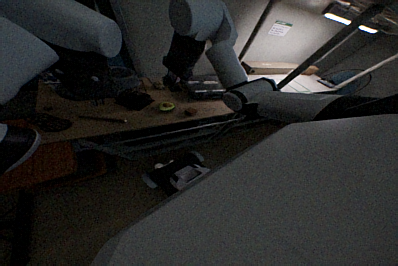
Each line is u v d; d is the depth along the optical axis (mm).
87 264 762
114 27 168
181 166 1093
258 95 280
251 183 55
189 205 53
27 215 811
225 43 254
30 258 732
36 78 540
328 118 177
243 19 583
